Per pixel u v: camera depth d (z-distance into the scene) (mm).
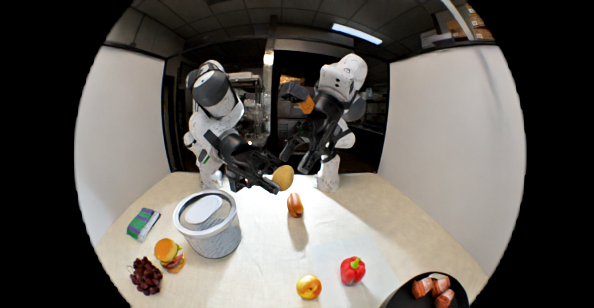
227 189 747
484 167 179
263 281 277
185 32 1237
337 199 729
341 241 446
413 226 453
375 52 2465
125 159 325
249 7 1179
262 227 505
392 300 167
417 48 1527
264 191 774
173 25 843
